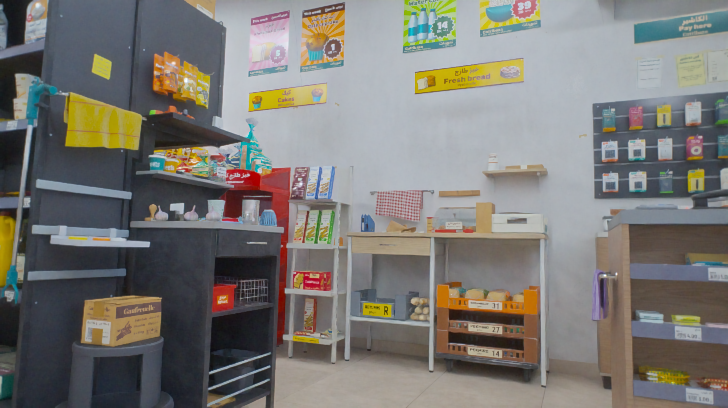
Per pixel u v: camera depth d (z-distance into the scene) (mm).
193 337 1865
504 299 2895
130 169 2028
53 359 1730
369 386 2678
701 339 1267
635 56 3090
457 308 3001
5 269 1878
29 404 1652
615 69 3131
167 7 2244
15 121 1898
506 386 2748
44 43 1727
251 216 2115
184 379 1863
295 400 2401
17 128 1883
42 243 1700
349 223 3438
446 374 2980
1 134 2025
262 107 4268
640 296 1453
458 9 3610
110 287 1947
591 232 3097
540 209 3237
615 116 3098
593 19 3215
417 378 2870
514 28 3421
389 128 3748
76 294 1814
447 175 3522
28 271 1643
